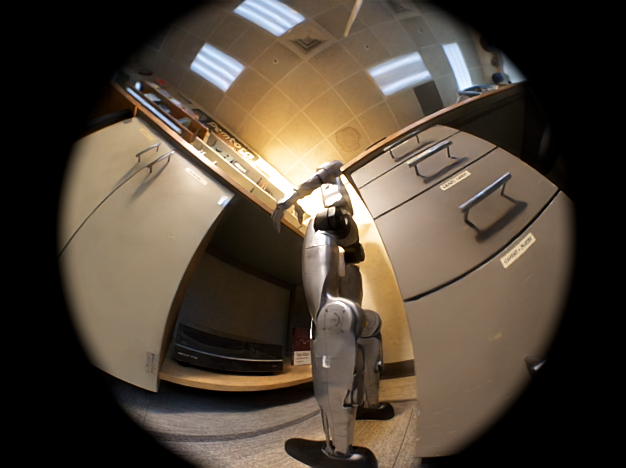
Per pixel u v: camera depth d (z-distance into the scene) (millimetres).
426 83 808
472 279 96
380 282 818
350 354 160
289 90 1228
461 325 80
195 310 565
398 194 263
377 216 277
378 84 1071
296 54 760
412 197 234
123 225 110
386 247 224
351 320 198
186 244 278
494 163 93
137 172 151
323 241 348
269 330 915
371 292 822
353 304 232
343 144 1903
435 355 82
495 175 92
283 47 636
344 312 213
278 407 217
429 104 1088
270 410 189
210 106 1147
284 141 1858
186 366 161
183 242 272
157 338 105
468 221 129
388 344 552
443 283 128
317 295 268
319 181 494
